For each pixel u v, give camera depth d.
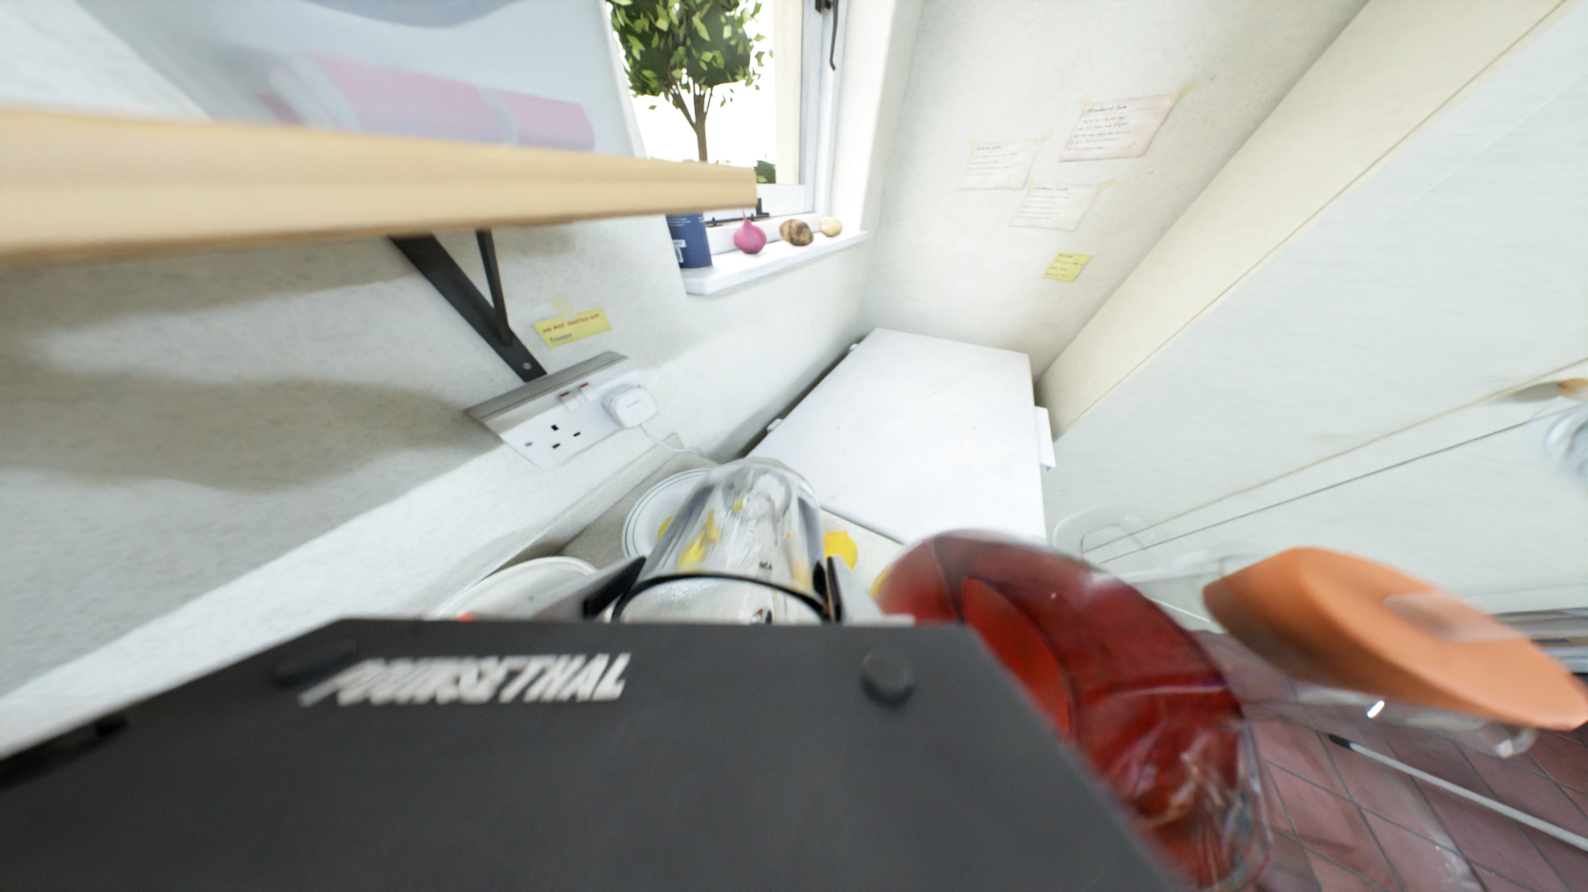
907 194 0.859
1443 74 0.310
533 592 0.302
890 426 0.641
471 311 0.228
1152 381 0.556
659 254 0.347
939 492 0.502
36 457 0.132
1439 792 0.720
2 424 0.125
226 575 0.185
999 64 0.636
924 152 0.783
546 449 0.288
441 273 0.207
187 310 0.146
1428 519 0.511
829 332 0.958
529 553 0.342
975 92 0.677
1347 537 0.585
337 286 0.178
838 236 0.724
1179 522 0.722
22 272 0.118
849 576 0.094
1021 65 0.625
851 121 0.680
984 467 0.547
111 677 0.167
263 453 0.179
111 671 0.166
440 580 0.288
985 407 0.697
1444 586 0.566
